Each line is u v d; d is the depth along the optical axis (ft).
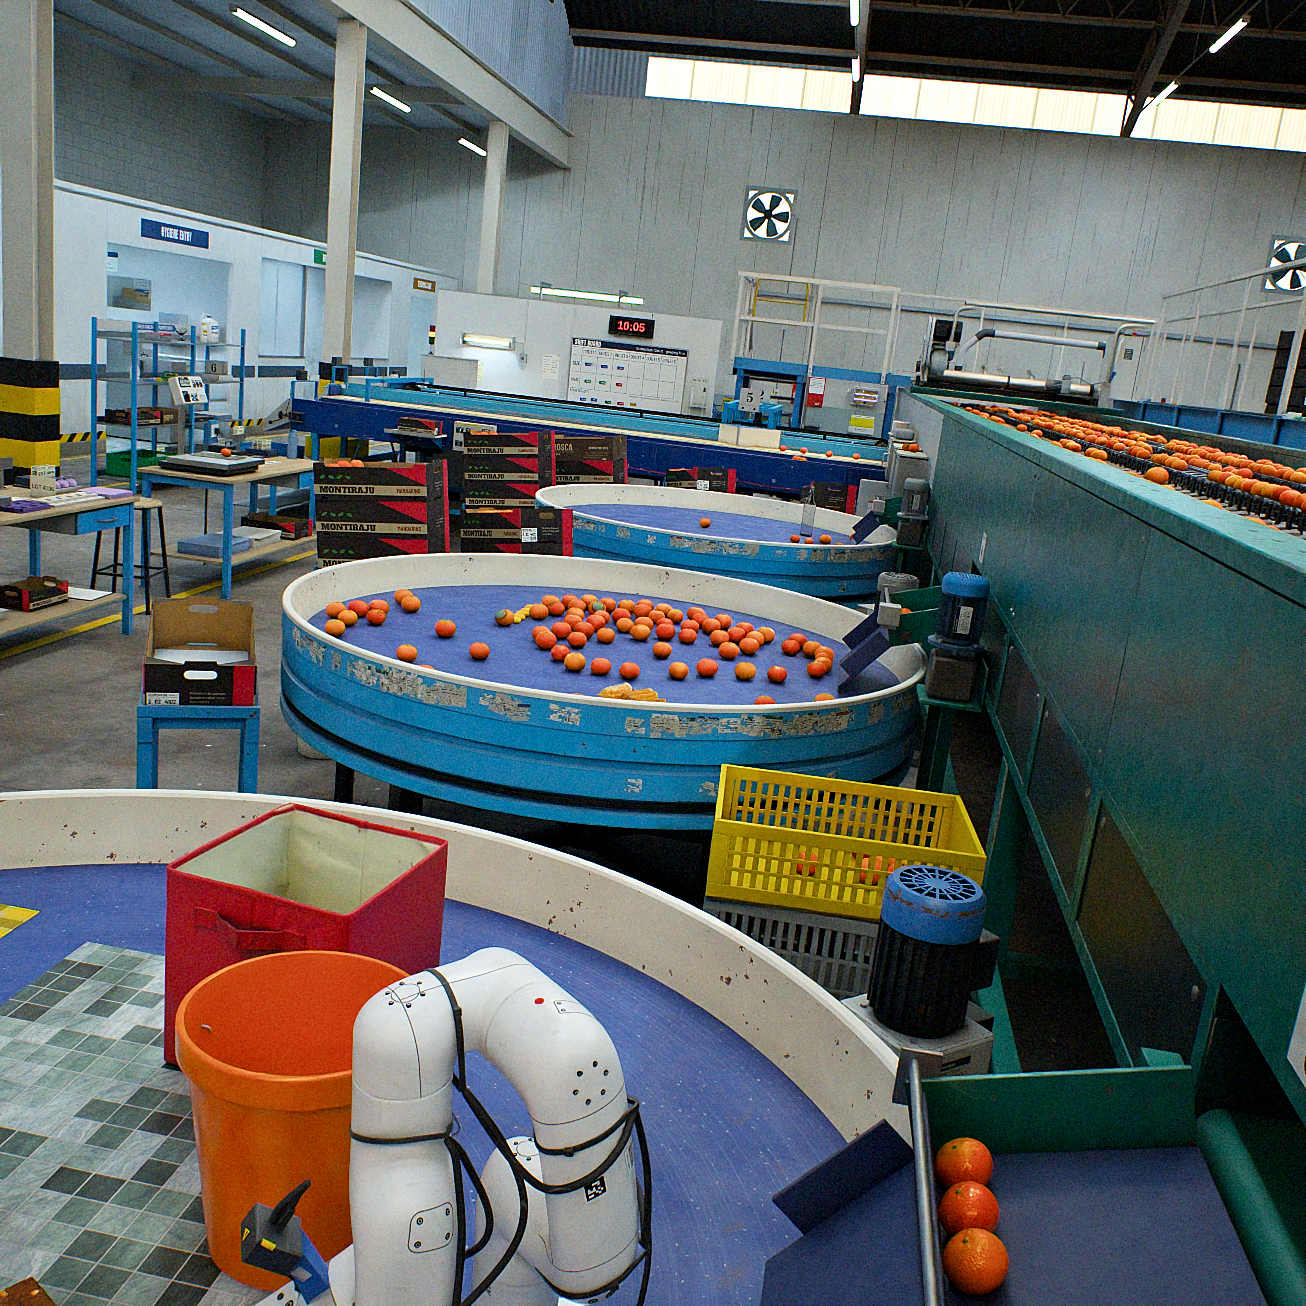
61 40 60.929
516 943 6.889
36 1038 5.533
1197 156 73.182
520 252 80.747
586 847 14.066
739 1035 6.209
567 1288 3.281
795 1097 5.738
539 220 80.116
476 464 25.757
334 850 6.013
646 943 6.757
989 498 12.997
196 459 25.138
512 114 66.513
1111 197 74.398
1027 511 10.209
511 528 18.634
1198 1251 3.699
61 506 19.804
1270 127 72.404
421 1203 3.098
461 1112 5.354
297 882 6.116
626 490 26.351
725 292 79.198
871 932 7.985
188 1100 5.224
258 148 81.313
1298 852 3.748
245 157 79.846
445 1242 3.136
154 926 6.631
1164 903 4.996
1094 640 6.987
